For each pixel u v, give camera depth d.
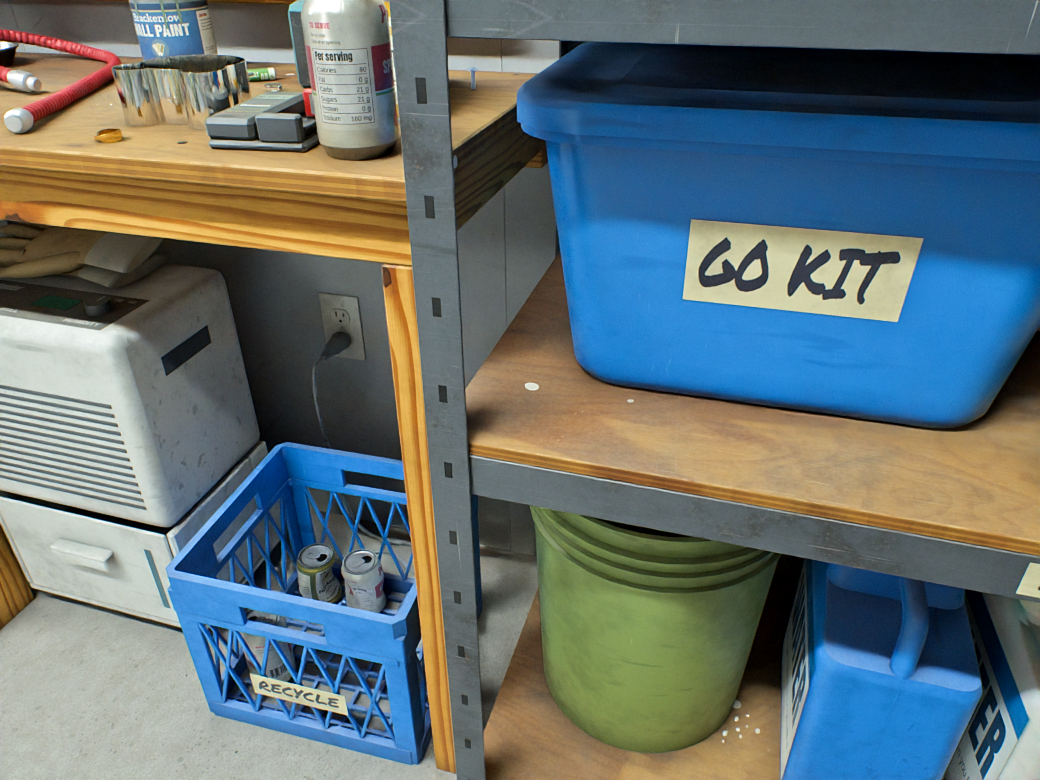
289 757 1.063
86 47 1.076
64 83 0.936
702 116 0.513
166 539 1.093
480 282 1.136
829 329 0.602
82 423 1.014
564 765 0.932
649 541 0.738
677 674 0.856
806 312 0.598
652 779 0.915
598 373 0.695
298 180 0.608
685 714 0.904
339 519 1.481
